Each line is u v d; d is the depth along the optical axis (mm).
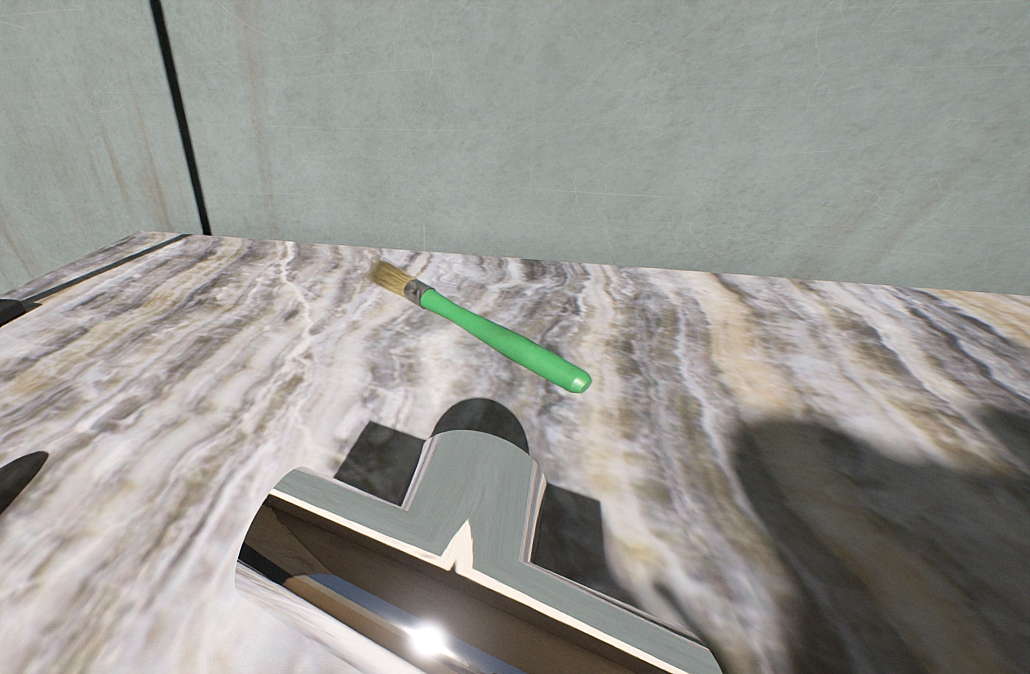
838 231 413
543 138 432
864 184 385
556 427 249
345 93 457
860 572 174
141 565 184
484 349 323
